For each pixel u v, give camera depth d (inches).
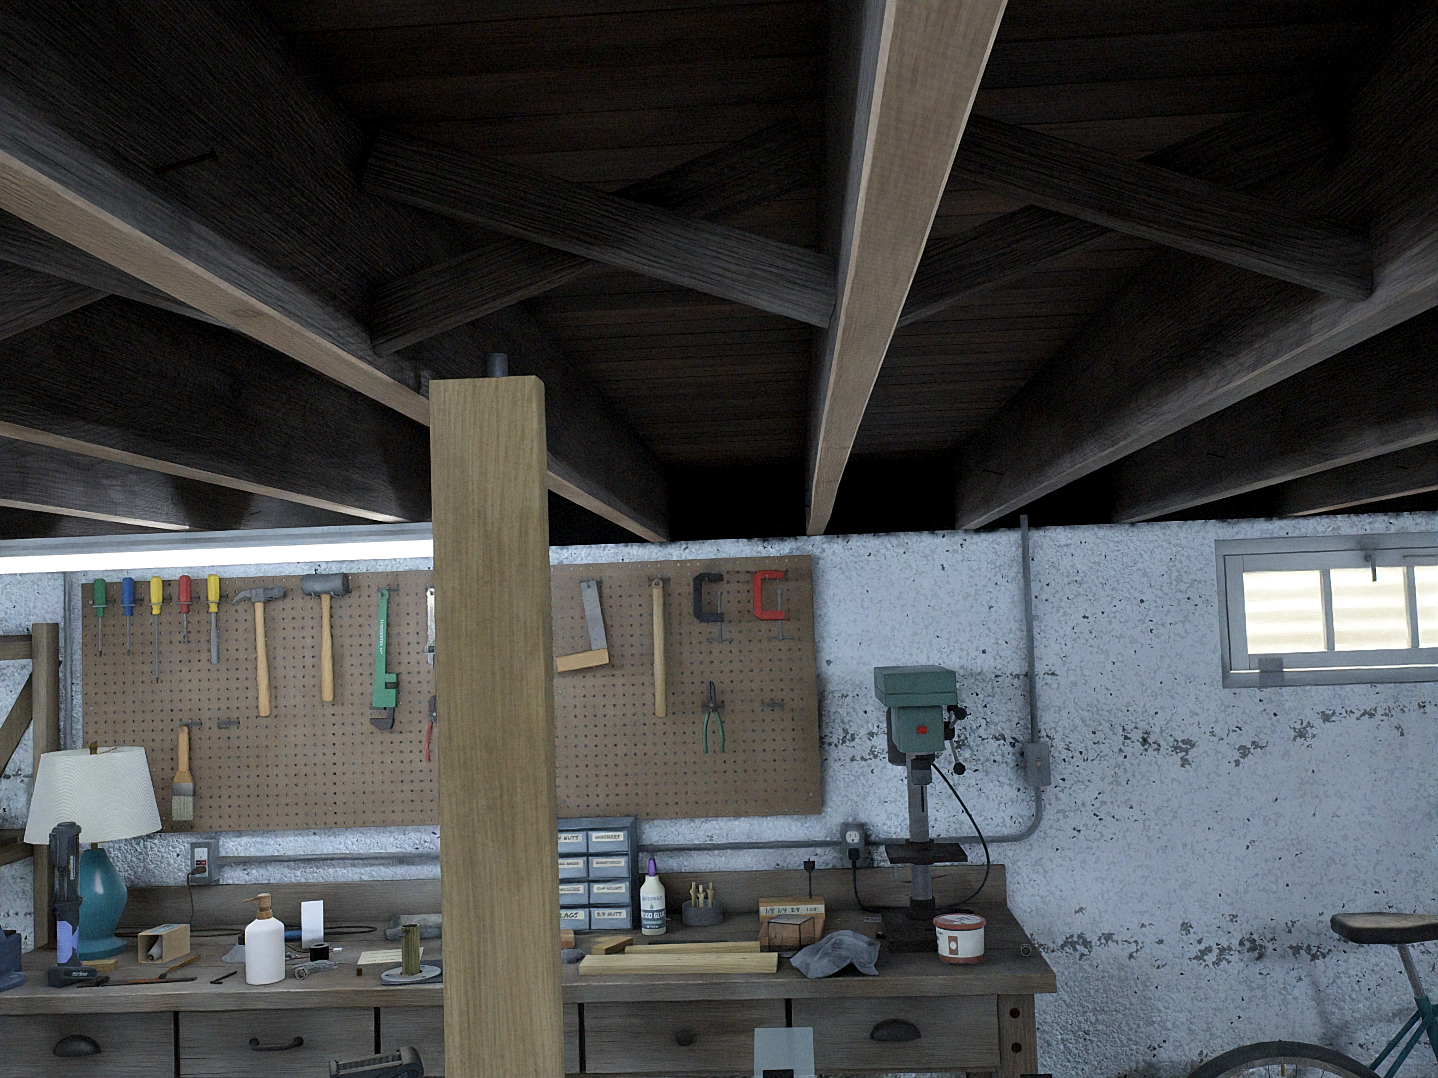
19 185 23.31
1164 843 130.55
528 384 42.48
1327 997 128.76
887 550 133.74
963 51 19.16
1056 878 130.97
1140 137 45.12
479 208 39.76
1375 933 111.76
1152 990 129.70
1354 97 38.76
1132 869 130.59
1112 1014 129.80
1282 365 46.35
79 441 53.82
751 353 79.42
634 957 112.19
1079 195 38.65
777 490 138.85
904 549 133.64
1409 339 69.68
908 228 27.88
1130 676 131.75
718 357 80.20
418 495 101.84
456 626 42.18
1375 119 37.46
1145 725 131.47
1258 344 47.48
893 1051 106.77
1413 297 36.39
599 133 42.87
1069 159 38.75
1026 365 86.82
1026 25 36.11
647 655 133.26
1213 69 39.51
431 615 132.92
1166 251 58.26
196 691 135.85
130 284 40.26
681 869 133.08
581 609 133.93
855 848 129.41
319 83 37.30
